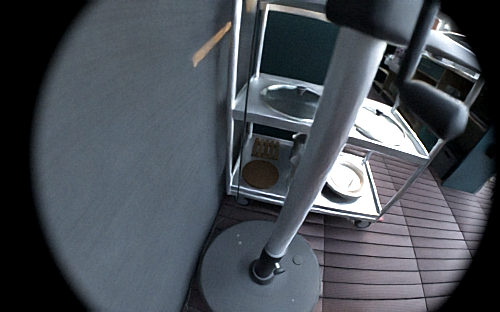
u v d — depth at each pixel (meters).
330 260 0.783
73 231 0.153
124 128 0.226
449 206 1.099
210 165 0.677
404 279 0.700
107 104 0.185
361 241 0.867
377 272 0.736
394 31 0.111
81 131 0.155
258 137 1.128
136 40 0.197
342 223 0.944
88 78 0.147
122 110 0.214
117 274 0.233
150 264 0.343
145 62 0.231
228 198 0.986
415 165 1.444
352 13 0.118
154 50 0.241
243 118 0.587
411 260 0.778
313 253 0.744
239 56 0.699
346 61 0.152
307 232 0.889
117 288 0.231
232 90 0.529
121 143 0.226
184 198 0.495
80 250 0.162
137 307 0.288
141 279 0.307
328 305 0.625
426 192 1.193
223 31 0.474
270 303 0.571
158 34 0.235
